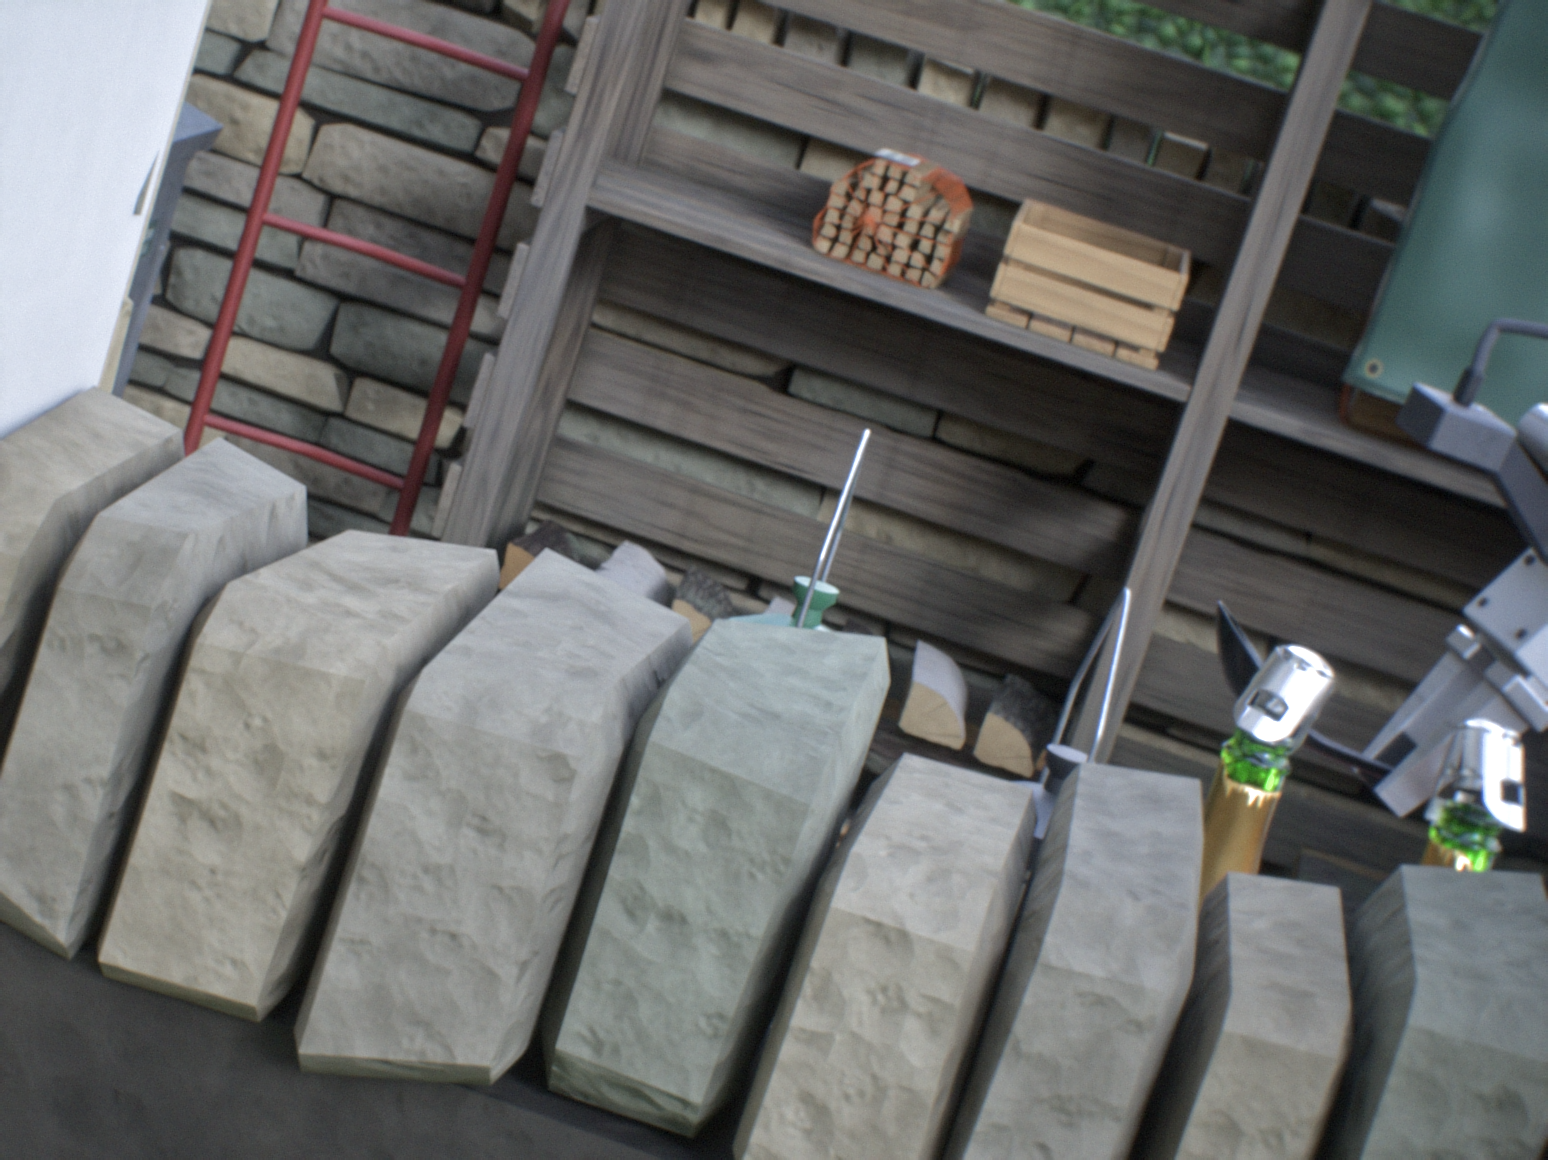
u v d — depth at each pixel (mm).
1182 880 1683
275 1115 1713
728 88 5524
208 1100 1717
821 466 5587
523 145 5412
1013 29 5444
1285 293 5502
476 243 5446
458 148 5688
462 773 1644
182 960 1677
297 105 5461
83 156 1750
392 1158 1707
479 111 5689
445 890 1651
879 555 5593
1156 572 5122
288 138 5472
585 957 1662
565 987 1675
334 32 5683
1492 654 2146
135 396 5809
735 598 5703
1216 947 1732
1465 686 2153
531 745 1637
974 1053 1753
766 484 5678
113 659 1660
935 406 5546
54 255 1758
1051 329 5135
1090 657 2074
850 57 5576
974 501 5557
